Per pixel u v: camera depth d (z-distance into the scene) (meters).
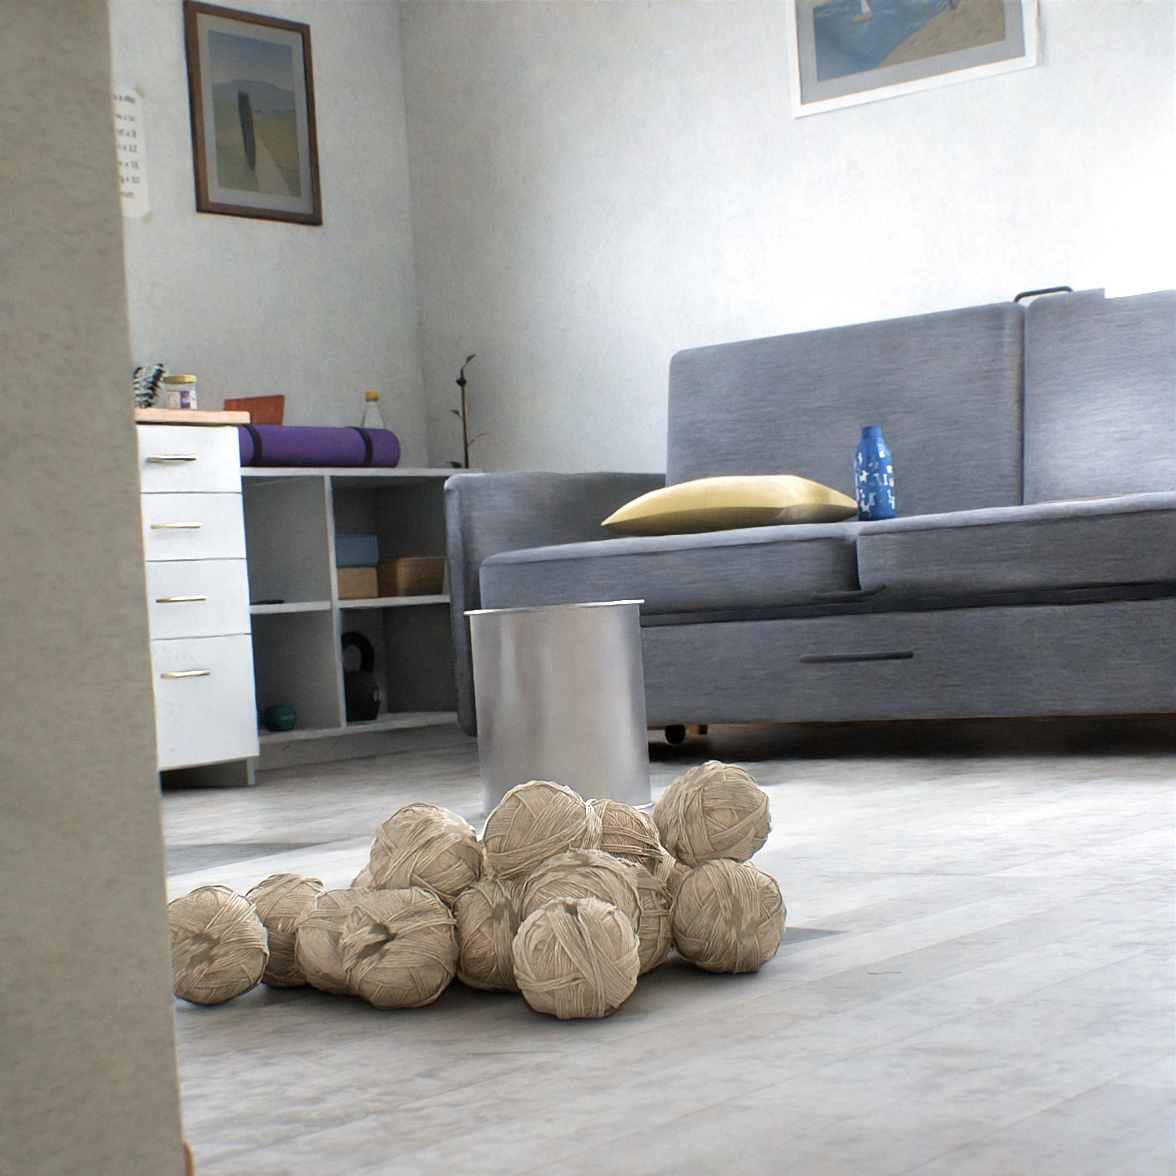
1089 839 2.758
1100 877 2.410
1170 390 4.486
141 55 5.462
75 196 1.138
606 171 5.747
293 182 5.804
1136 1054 1.520
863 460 4.576
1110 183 4.918
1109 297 4.597
